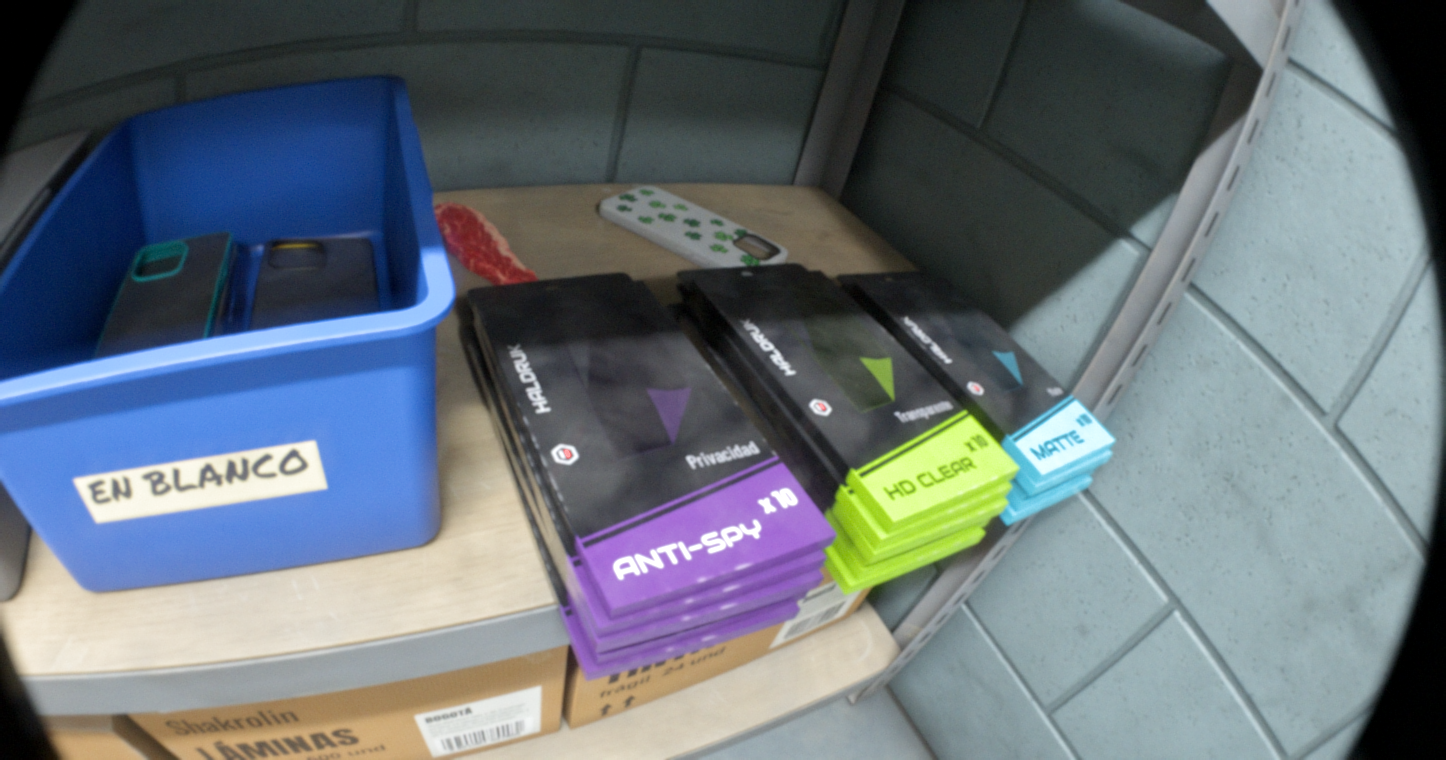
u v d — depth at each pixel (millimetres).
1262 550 346
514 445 302
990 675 612
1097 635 491
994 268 561
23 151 239
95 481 162
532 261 474
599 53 521
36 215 202
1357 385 271
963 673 647
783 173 701
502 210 527
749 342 361
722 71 584
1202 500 397
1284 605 324
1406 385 230
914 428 335
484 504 303
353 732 395
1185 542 412
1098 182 446
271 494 210
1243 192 332
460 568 273
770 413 351
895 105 628
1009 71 495
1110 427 473
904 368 376
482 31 465
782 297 406
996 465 327
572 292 362
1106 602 483
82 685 166
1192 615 403
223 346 162
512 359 309
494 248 459
